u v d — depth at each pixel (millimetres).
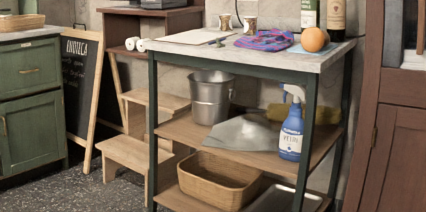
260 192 1426
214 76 1603
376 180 675
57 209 1728
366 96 712
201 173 1655
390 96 663
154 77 1484
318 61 944
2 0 2384
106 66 2264
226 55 1179
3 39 1864
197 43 1346
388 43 672
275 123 1405
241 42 1276
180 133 1428
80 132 2186
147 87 2206
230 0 1713
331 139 1172
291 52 1089
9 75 1902
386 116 669
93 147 2454
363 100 717
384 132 670
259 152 1180
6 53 1891
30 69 1978
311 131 955
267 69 1080
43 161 2025
